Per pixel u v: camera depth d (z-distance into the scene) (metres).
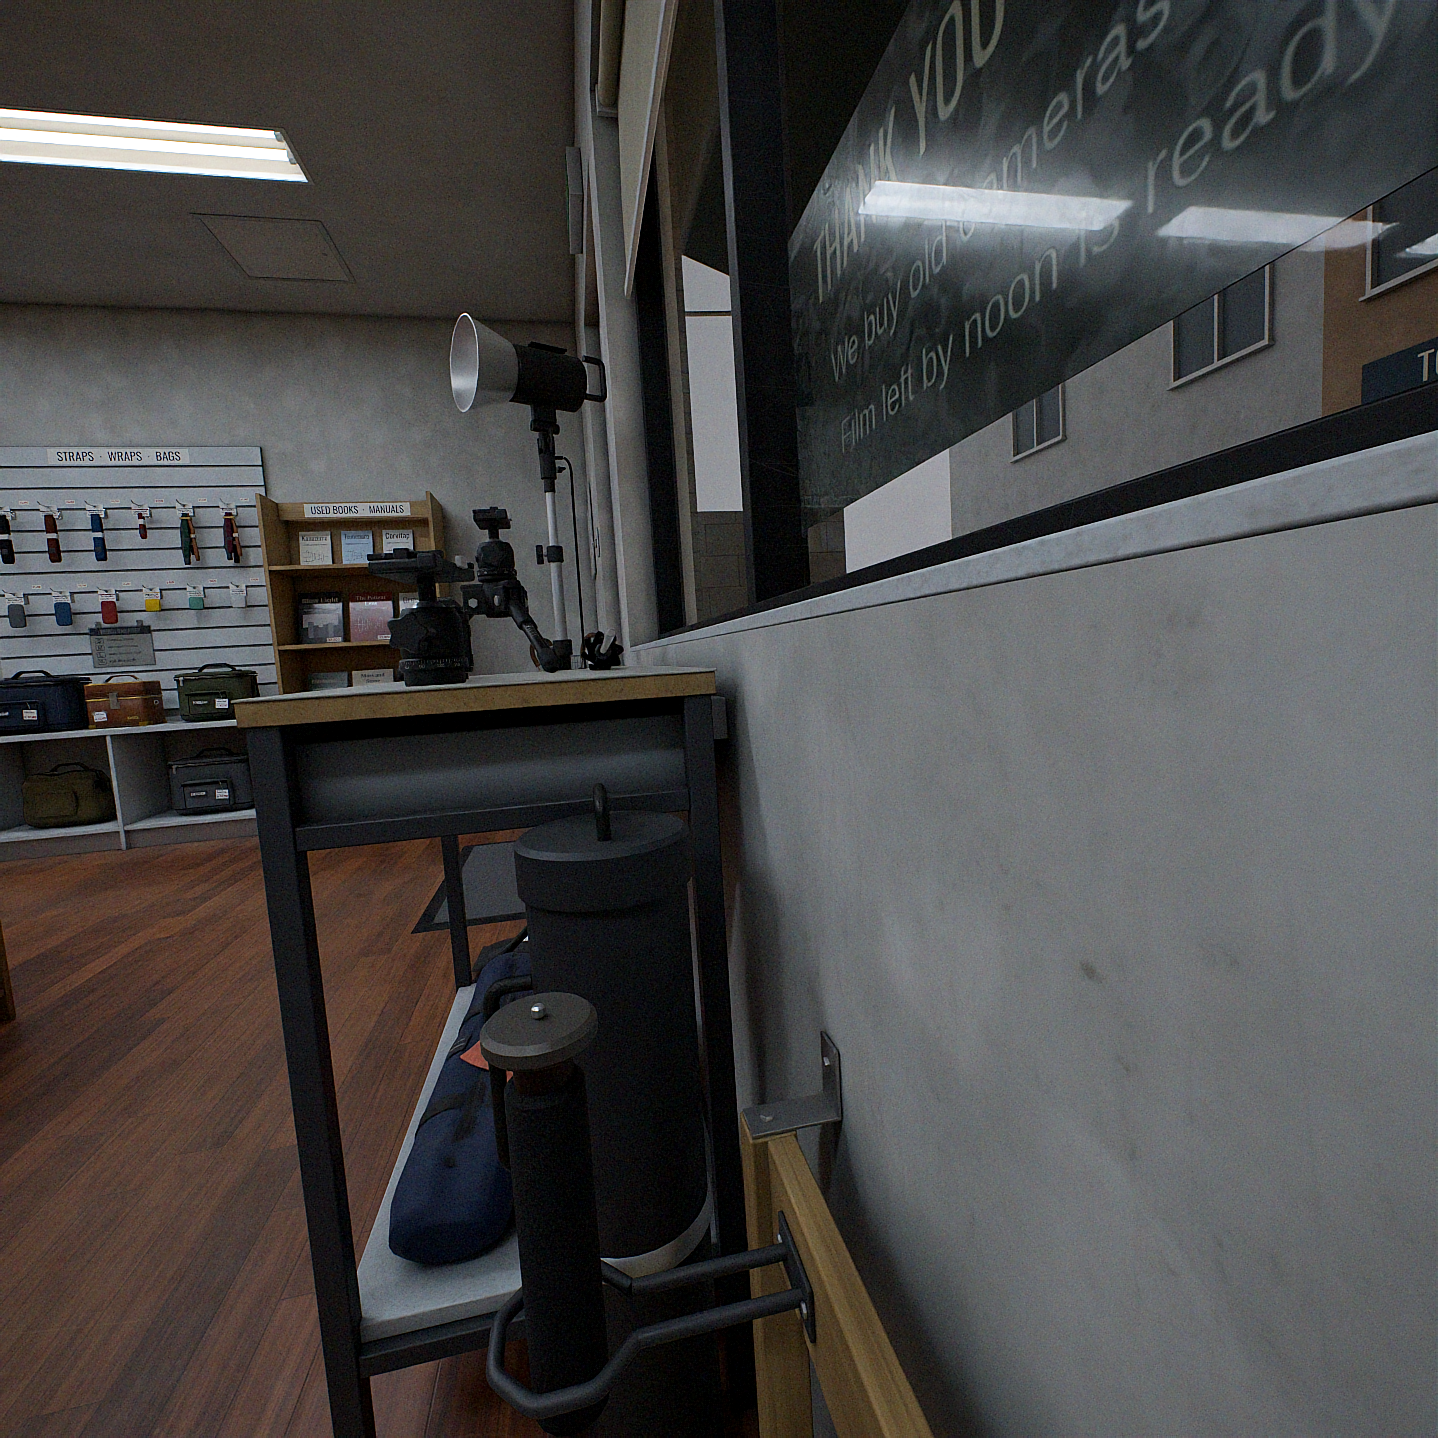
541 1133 0.310
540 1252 0.315
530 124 2.359
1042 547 0.206
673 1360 0.493
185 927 2.098
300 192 2.620
